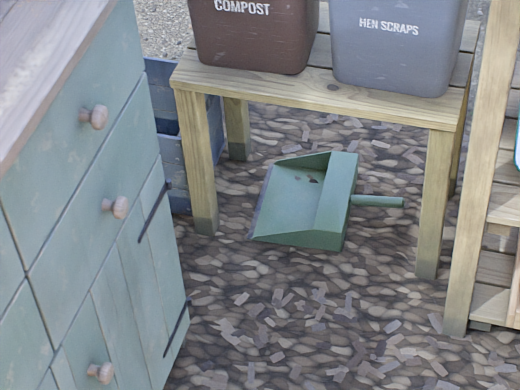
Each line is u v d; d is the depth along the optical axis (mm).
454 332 1910
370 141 2317
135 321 1580
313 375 1877
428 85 1714
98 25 1208
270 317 1977
